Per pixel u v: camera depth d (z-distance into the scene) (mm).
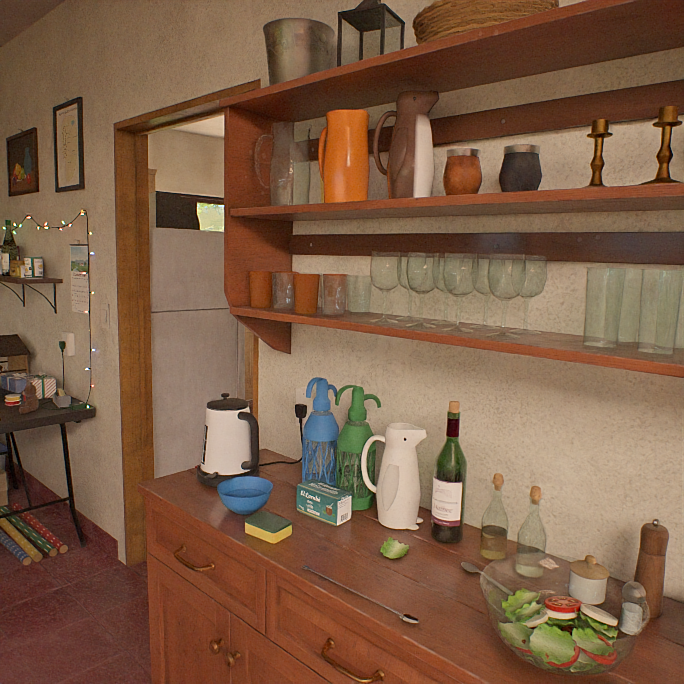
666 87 1047
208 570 1443
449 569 1215
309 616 1192
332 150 1399
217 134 5874
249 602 1341
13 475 3618
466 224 1378
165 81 2213
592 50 1073
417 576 1185
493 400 1368
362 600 1097
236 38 1902
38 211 3198
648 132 1092
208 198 6181
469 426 1419
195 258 3081
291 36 1448
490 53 1110
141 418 2751
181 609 1556
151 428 2803
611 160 1142
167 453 3093
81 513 3128
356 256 1623
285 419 1892
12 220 3499
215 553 1420
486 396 1380
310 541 1322
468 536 1365
